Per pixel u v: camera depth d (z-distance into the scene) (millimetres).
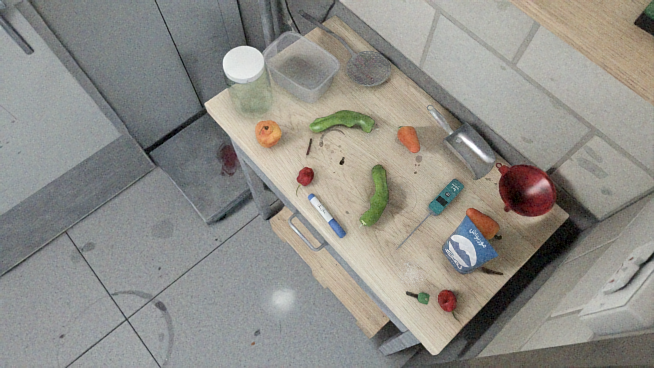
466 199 1046
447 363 991
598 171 887
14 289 1786
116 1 1387
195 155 1913
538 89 877
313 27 1418
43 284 1795
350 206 1035
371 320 1631
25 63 1231
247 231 1895
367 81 1163
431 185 1059
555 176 993
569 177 962
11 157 1420
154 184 1975
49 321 1739
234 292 1793
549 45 792
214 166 1894
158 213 1921
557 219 1029
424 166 1078
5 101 1270
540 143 966
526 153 1021
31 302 1767
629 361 372
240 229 1901
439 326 931
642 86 515
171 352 1700
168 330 1732
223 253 1856
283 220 1779
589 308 472
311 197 1024
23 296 1775
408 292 956
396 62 1188
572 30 539
